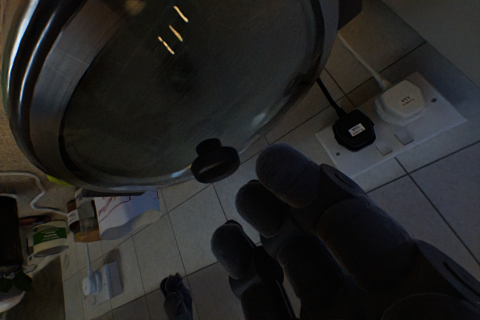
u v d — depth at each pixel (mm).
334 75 323
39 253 512
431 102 236
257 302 63
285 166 51
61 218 556
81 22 81
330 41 151
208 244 401
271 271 69
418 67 271
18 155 317
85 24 82
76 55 89
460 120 222
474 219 230
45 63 89
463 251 231
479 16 159
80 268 617
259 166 54
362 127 243
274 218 64
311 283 54
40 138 119
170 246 449
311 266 55
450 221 239
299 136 338
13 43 92
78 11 79
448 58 207
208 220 408
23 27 88
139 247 499
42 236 516
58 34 84
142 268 484
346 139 252
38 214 490
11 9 91
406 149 242
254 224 67
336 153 278
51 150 130
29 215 477
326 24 133
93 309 560
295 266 58
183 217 441
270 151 53
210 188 415
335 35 149
